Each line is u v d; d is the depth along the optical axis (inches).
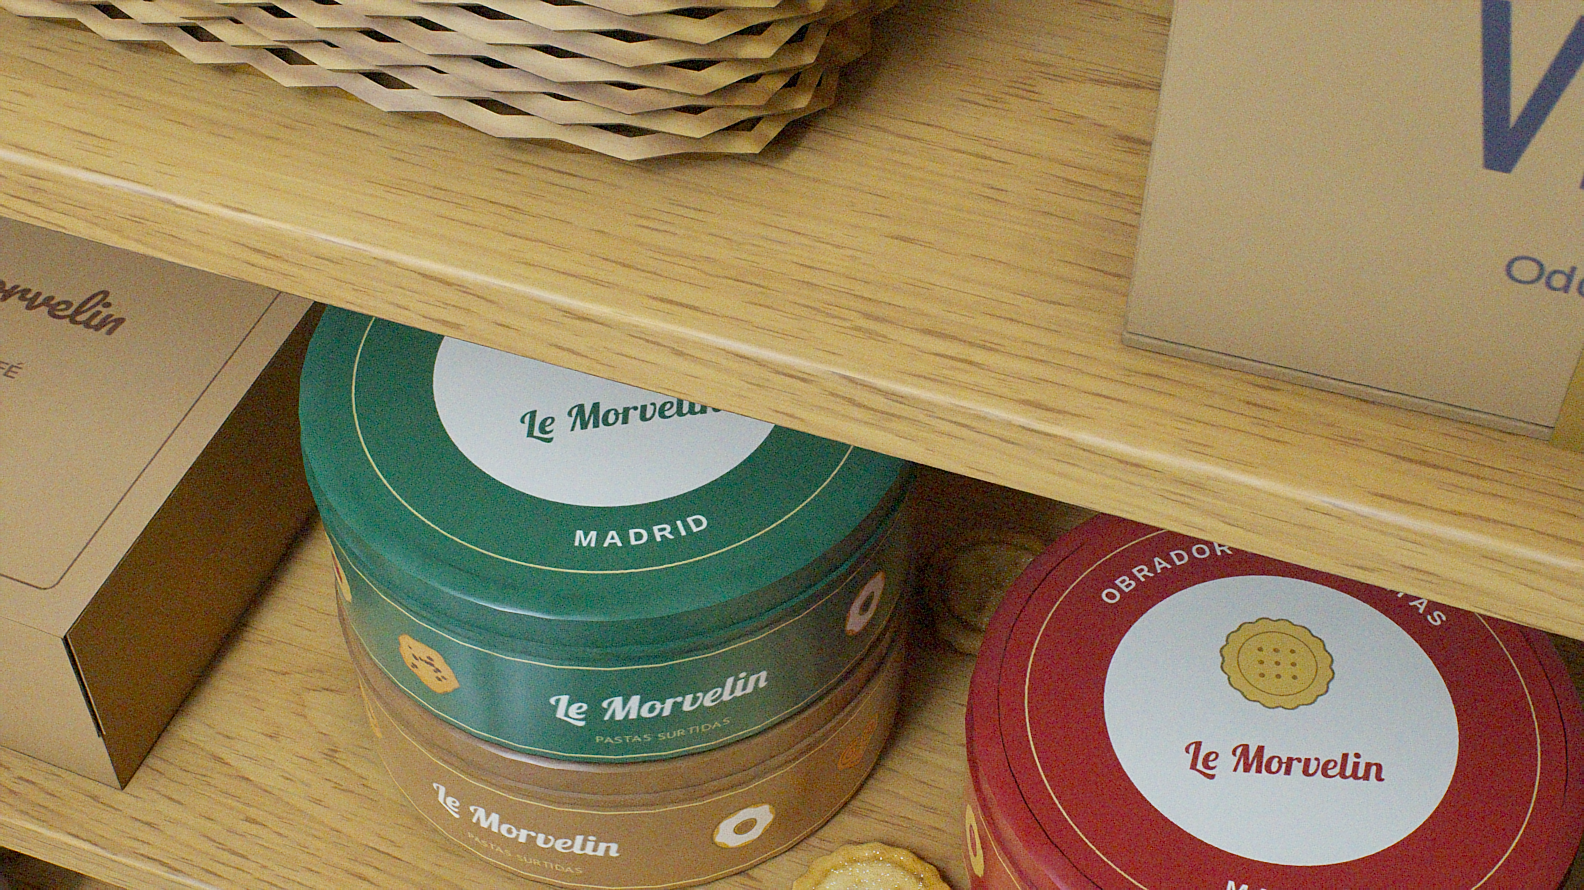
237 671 32.15
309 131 20.57
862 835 30.46
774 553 26.01
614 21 18.70
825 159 20.35
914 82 21.04
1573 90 15.80
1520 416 18.07
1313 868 26.76
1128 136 20.57
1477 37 15.73
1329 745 27.88
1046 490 18.82
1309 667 28.64
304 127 20.60
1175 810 27.27
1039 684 28.46
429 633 26.59
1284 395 18.52
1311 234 17.41
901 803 30.79
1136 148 20.46
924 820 30.61
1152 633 28.97
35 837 30.61
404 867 30.11
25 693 29.65
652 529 26.23
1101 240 19.69
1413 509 17.75
